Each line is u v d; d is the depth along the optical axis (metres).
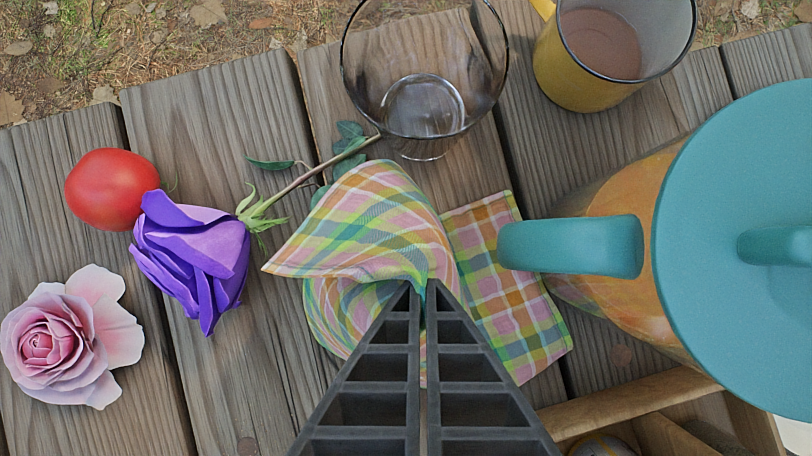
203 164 0.388
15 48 1.172
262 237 0.384
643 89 0.384
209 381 0.379
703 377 0.337
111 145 0.390
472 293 0.375
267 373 0.379
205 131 0.389
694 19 0.306
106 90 1.161
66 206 0.389
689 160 0.170
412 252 0.180
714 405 0.365
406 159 0.385
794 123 0.169
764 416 0.322
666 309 0.169
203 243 0.303
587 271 0.189
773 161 0.167
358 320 0.218
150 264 0.297
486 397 0.133
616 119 0.383
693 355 0.168
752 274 0.165
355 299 0.226
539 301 0.374
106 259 0.386
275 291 0.382
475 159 0.384
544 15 0.363
